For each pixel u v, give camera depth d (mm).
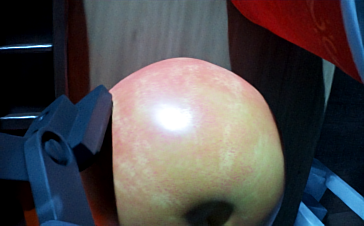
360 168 1320
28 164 78
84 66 165
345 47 77
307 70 194
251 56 183
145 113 117
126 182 113
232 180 113
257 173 117
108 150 118
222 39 176
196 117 115
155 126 114
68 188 79
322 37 91
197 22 171
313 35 99
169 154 111
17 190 78
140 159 112
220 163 112
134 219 115
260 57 184
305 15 96
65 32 143
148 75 129
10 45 143
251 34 179
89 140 94
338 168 1287
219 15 172
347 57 80
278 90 193
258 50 183
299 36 112
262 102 133
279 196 128
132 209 114
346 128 1234
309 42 107
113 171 116
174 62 137
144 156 112
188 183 111
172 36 170
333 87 1162
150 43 169
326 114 1190
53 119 100
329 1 76
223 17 173
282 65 189
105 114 111
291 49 187
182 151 111
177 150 111
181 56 174
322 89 200
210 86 124
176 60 139
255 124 122
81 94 169
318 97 201
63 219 71
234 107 121
